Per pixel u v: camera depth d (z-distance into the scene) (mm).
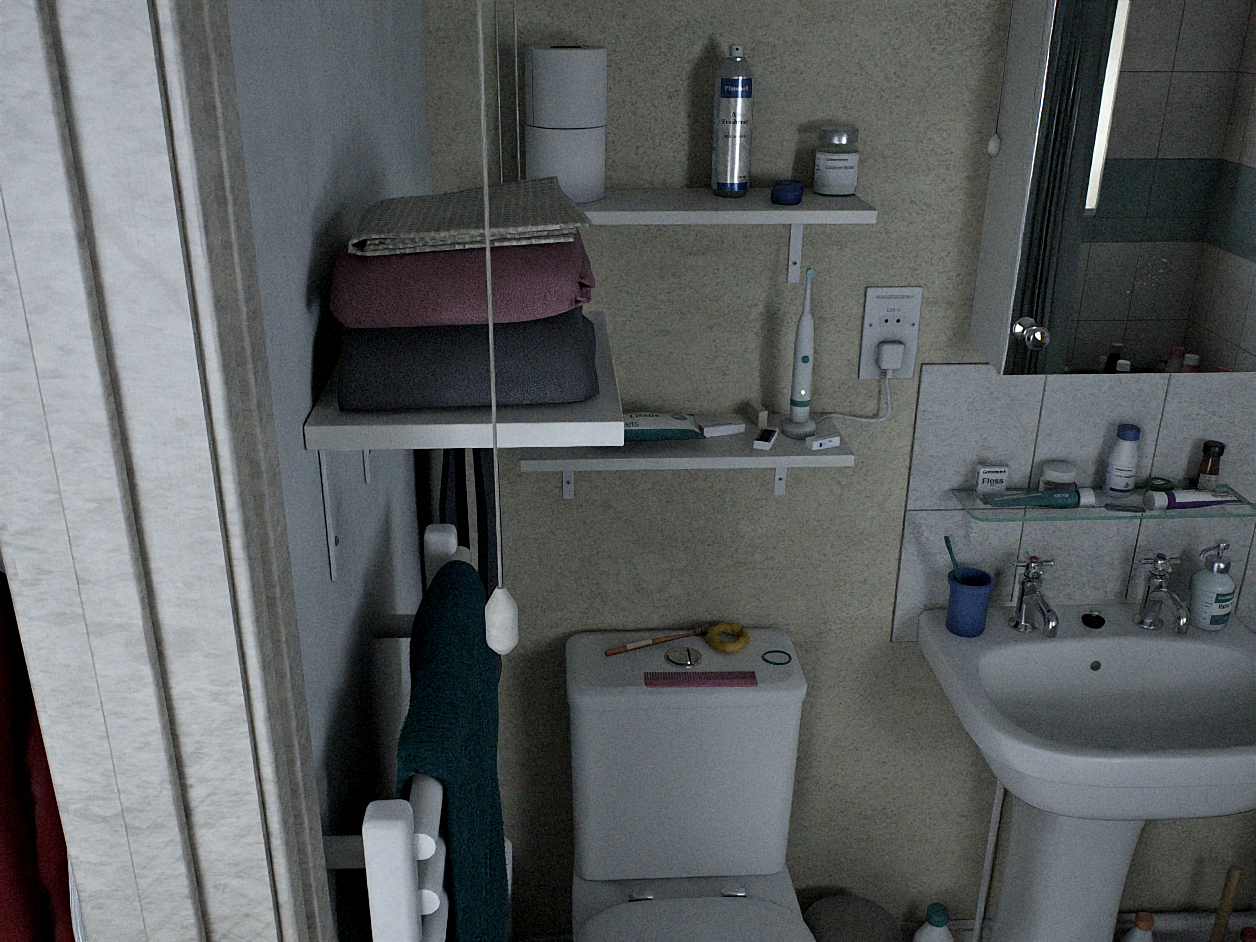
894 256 1762
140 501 576
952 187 1727
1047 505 1817
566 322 833
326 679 853
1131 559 1982
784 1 1613
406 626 1069
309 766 704
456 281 787
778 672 1854
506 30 1606
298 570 766
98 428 549
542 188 930
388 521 1185
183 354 549
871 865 2218
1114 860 1910
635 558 1934
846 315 1793
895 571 1973
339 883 890
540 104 1536
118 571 578
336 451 907
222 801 648
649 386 1819
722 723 1838
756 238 1739
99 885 665
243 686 623
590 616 1971
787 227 1735
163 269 533
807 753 2108
